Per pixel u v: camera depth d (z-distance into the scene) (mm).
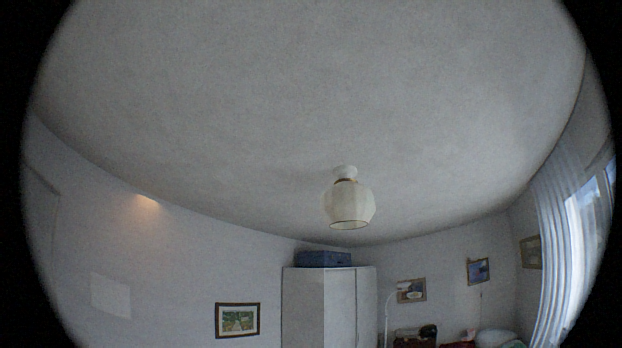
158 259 978
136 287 721
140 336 511
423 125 516
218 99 433
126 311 541
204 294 1170
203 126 518
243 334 1229
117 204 818
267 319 1532
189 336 856
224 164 720
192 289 1106
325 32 297
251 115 494
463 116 459
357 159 691
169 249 1089
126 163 691
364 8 246
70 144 432
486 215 1854
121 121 429
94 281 418
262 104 461
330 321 1484
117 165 706
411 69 355
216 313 1145
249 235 1791
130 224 874
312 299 1569
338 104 465
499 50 234
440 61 320
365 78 391
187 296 1041
